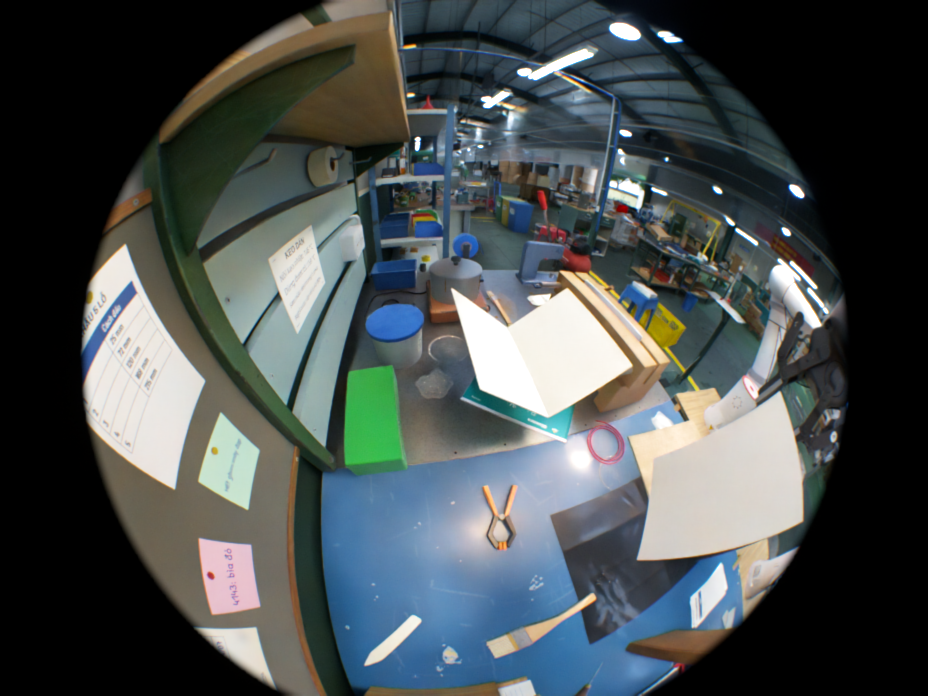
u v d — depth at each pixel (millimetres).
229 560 75
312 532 279
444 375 551
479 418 476
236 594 55
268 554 133
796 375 53
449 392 518
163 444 59
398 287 816
